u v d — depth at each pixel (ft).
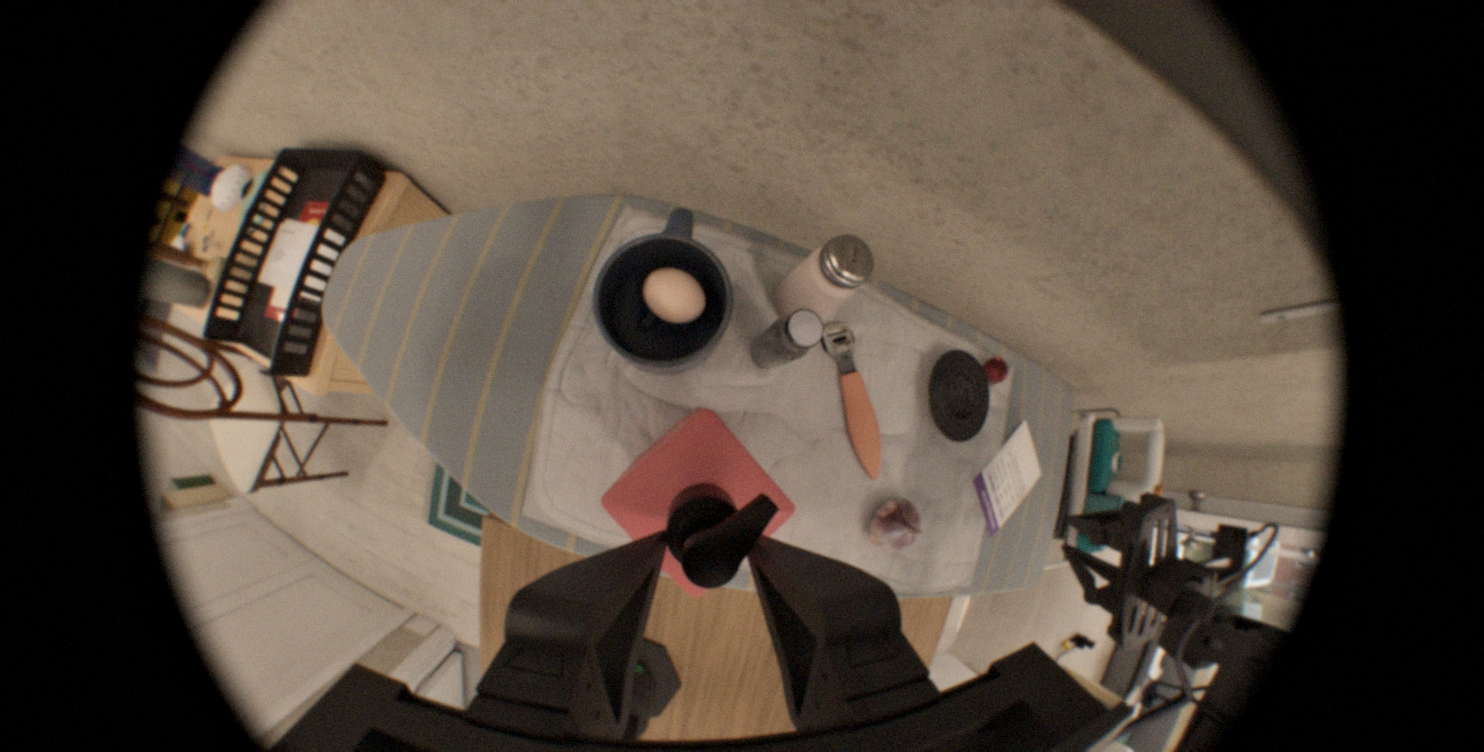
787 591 0.248
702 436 0.501
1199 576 0.312
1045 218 0.605
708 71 0.543
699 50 0.493
